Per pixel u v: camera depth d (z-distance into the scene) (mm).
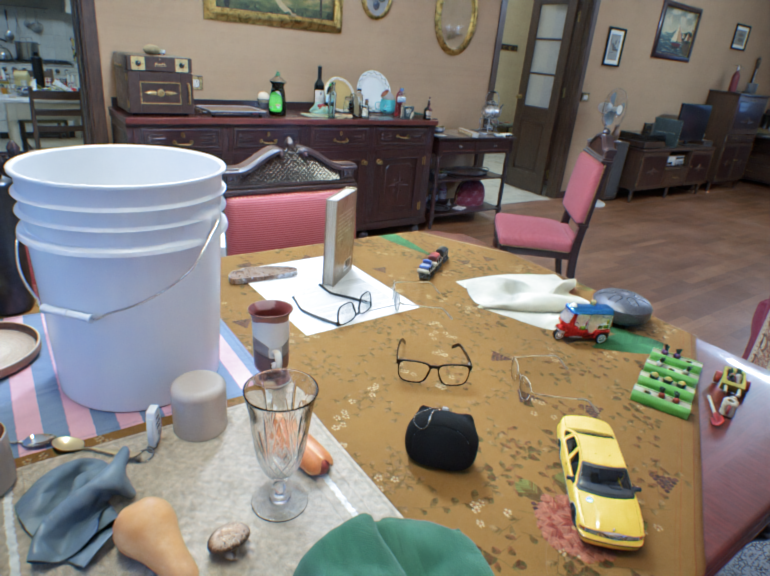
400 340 1084
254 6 3519
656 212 5941
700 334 3147
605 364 1131
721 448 905
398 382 1001
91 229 711
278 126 3421
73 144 4293
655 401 991
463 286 1450
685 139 6733
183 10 3298
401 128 3970
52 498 659
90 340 788
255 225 1591
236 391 929
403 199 4236
